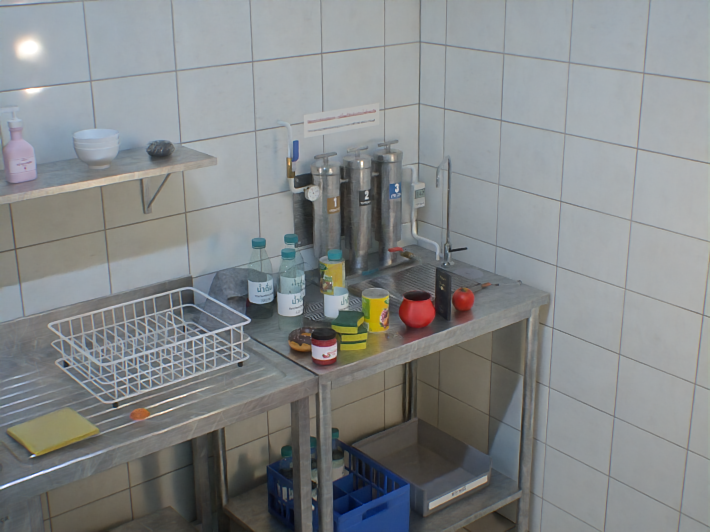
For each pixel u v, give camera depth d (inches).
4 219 100.85
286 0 115.14
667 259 106.90
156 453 119.94
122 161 102.08
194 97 110.86
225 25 111.00
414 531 120.22
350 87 124.21
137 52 105.26
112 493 117.45
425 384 143.94
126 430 90.12
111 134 100.79
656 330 110.04
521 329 126.35
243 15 112.10
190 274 116.04
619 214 110.54
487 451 136.60
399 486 119.15
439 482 130.04
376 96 127.21
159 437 89.52
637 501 117.52
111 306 104.54
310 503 104.81
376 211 128.44
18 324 103.98
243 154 116.83
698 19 98.02
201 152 105.46
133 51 104.95
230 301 113.77
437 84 128.61
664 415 111.71
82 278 107.94
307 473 103.42
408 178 134.33
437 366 140.94
